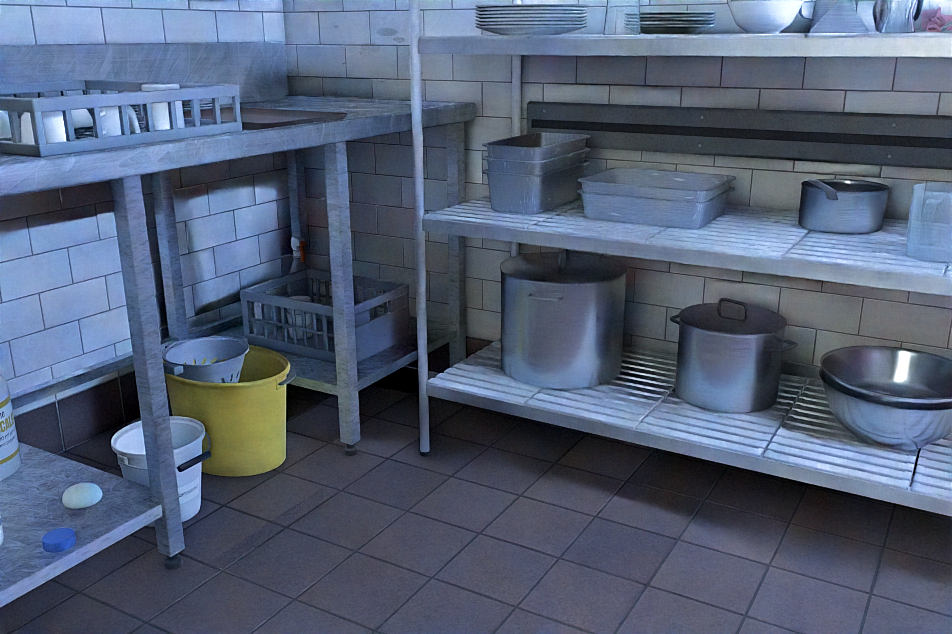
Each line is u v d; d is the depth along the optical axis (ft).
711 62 7.444
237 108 6.433
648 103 7.804
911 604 5.849
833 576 6.141
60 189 7.601
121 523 5.838
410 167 9.254
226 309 9.489
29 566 5.378
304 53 9.549
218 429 7.384
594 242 6.495
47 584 6.099
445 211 7.351
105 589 6.038
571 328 7.280
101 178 5.135
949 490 5.851
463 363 8.091
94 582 6.126
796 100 7.190
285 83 9.680
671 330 8.270
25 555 5.491
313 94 9.636
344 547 6.517
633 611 5.775
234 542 6.579
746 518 6.869
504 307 7.611
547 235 6.675
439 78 8.795
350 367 7.650
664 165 7.881
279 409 7.541
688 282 8.061
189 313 9.051
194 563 6.323
